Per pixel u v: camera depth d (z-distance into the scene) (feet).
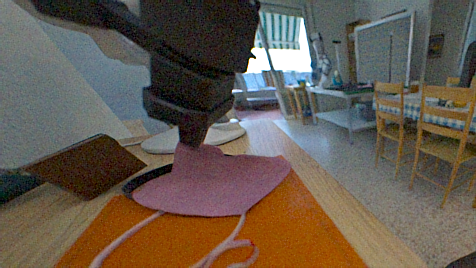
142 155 1.218
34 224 0.669
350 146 8.649
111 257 0.540
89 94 1.731
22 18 1.403
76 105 1.535
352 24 12.837
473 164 6.841
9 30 1.268
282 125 12.191
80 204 0.768
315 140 9.470
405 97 5.567
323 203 0.749
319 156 7.700
